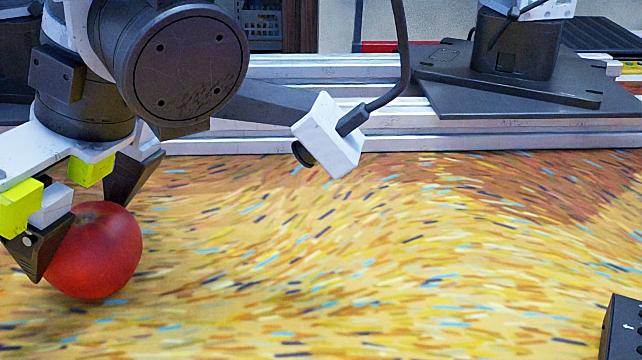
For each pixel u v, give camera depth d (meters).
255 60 0.686
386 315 0.386
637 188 0.532
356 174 0.542
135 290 0.401
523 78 0.600
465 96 0.584
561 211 0.497
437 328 0.377
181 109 0.260
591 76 0.615
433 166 0.559
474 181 0.536
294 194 0.511
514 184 0.534
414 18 1.831
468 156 0.577
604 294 0.408
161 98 0.251
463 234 0.466
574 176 0.548
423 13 1.825
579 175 0.550
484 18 0.591
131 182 0.397
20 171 0.285
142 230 0.460
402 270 0.426
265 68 0.666
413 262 0.434
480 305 0.396
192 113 0.265
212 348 0.358
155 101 0.250
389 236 0.461
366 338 0.368
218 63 0.257
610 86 0.617
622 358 0.324
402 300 0.399
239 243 0.449
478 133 0.583
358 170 0.549
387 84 0.690
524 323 0.382
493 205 0.503
